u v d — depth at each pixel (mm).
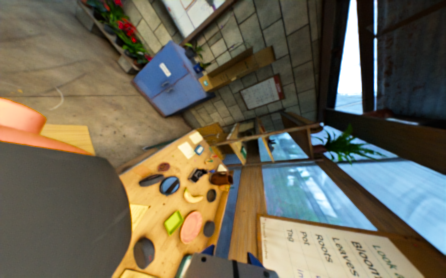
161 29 1297
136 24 1330
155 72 1239
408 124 548
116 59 1379
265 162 1063
